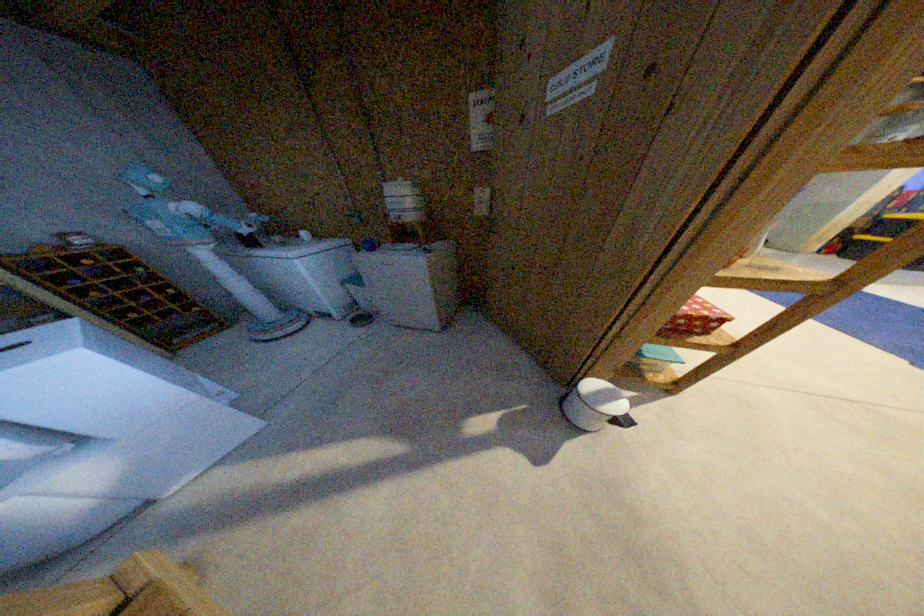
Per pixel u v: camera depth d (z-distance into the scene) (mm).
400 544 579
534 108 656
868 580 496
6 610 330
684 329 794
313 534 603
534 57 600
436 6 780
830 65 279
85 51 1104
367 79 988
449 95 942
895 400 900
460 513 631
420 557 556
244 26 984
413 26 830
